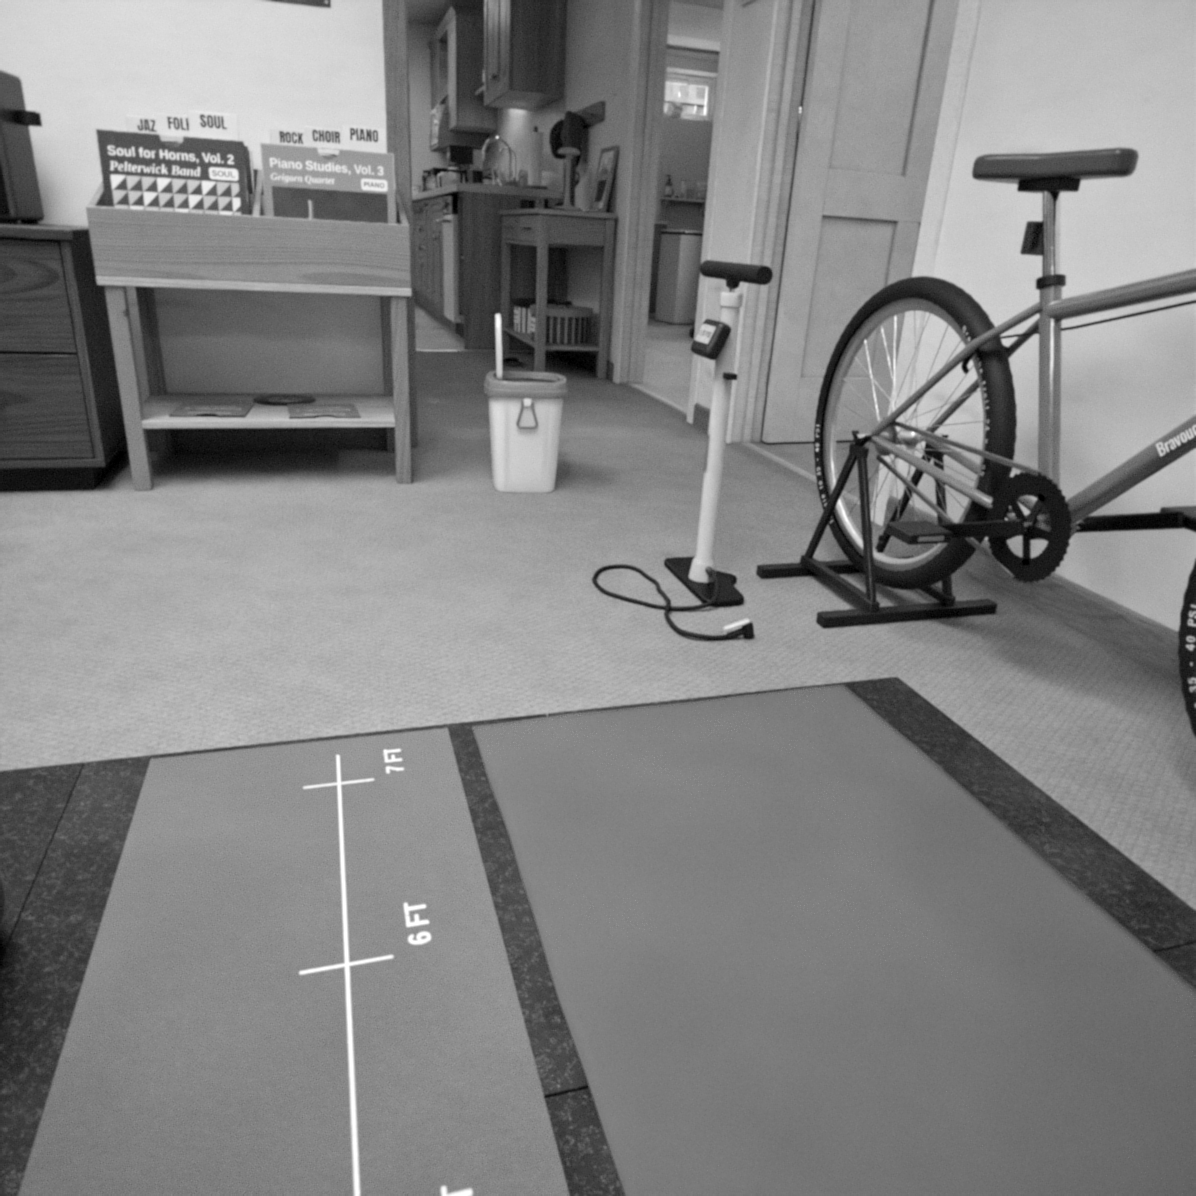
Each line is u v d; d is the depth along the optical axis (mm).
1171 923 957
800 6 2696
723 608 1731
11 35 2178
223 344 2575
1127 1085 758
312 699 1313
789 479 2732
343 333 2660
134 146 2037
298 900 910
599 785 1130
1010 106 1820
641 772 1163
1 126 1991
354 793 1086
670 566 1901
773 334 3090
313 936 865
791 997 827
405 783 1112
